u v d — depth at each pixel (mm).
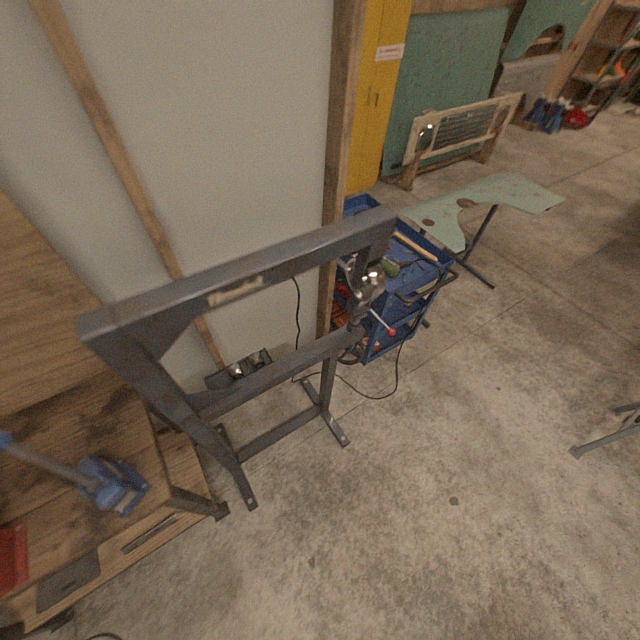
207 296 606
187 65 663
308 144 956
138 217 832
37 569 708
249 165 899
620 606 1337
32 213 698
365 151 3022
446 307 2379
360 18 705
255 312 1419
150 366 661
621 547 1468
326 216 1181
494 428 1804
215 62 685
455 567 1402
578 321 2332
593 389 1982
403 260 1544
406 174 3333
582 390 1975
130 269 926
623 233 3058
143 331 580
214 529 1462
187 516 1293
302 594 1330
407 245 1589
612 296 2508
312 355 1117
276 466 1641
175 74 662
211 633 1248
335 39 768
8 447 523
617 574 1405
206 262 1063
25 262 673
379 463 1666
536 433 1794
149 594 1315
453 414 1849
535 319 2331
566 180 3697
